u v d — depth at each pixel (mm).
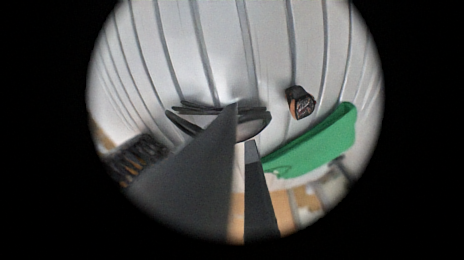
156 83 111
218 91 111
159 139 176
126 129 188
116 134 232
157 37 83
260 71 98
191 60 96
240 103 117
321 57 83
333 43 73
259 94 110
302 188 1291
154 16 71
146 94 121
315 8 60
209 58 95
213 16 75
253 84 117
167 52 99
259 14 72
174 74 112
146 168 108
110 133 250
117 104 142
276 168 173
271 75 99
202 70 101
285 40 81
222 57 94
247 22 81
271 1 65
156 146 157
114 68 102
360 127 134
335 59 81
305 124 128
